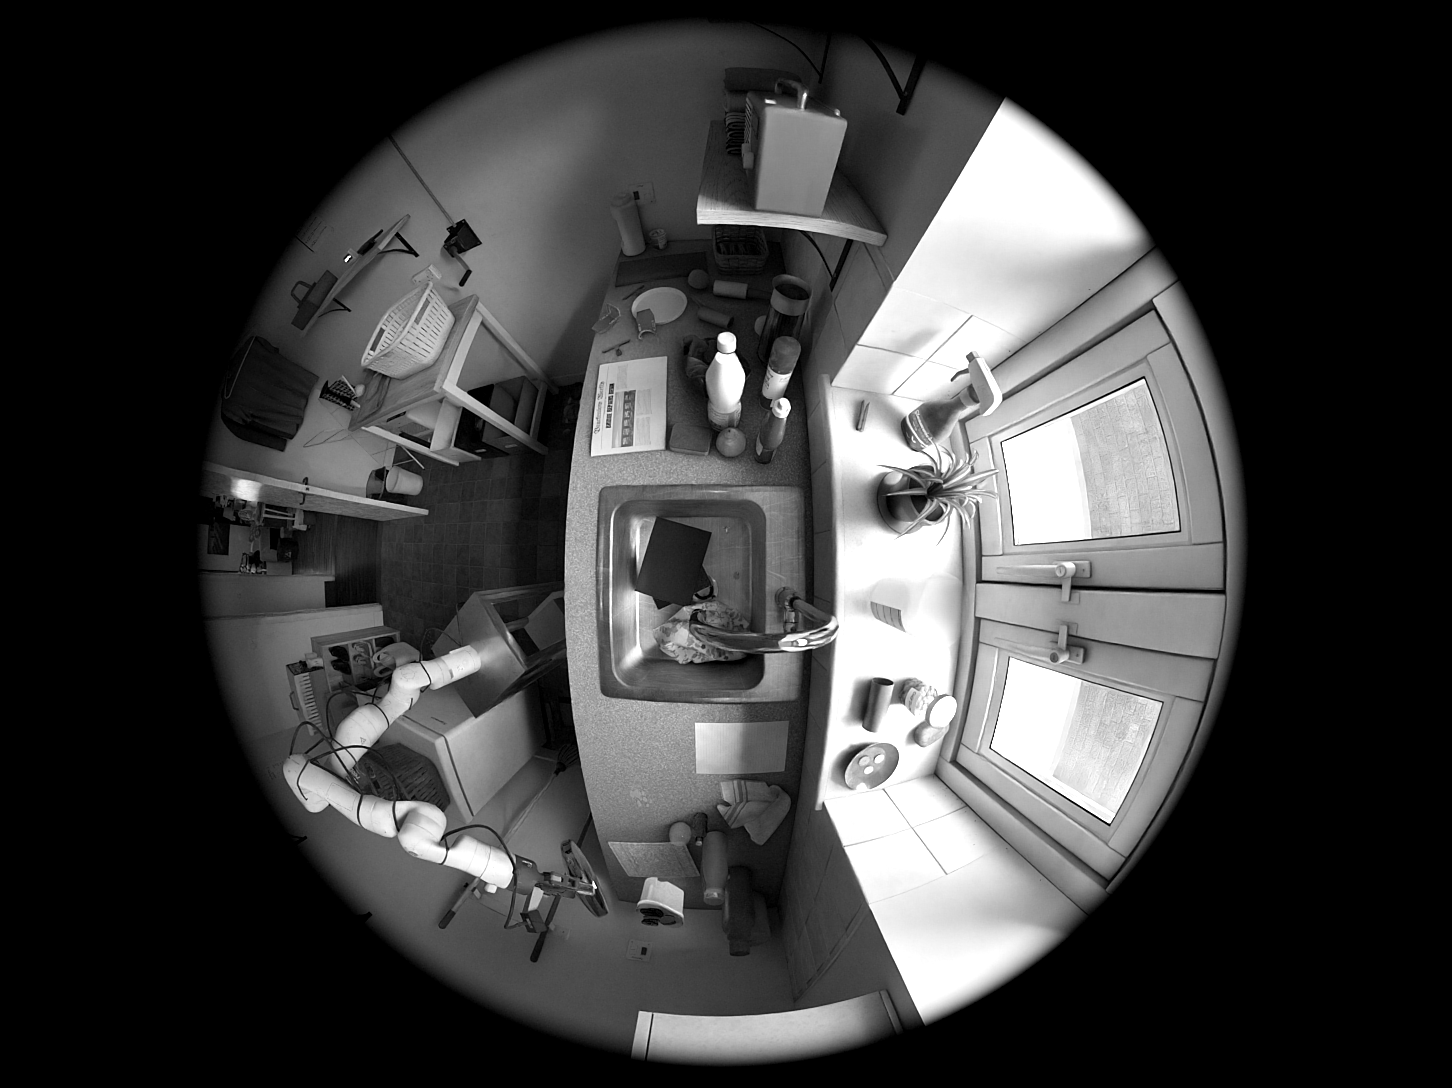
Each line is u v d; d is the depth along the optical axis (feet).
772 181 0.541
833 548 1.594
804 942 0.911
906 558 1.570
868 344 1.222
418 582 4.992
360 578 4.958
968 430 1.491
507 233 1.743
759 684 2.026
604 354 2.241
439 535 5.087
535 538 5.096
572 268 2.582
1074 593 0.737
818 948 0.719
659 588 2.553
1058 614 0.821
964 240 0.486
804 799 1.799
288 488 1.427
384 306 1.771
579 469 2.154
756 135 0.373
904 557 1.570
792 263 2.094
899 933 0.384
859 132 0.469
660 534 2.591
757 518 2.346
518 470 5.204
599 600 2.063
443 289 2.121
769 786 1.955
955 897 0.448
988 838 0.703
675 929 1.456
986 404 0.969
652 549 2.580
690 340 1.996
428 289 1.661
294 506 2.101
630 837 1.888
